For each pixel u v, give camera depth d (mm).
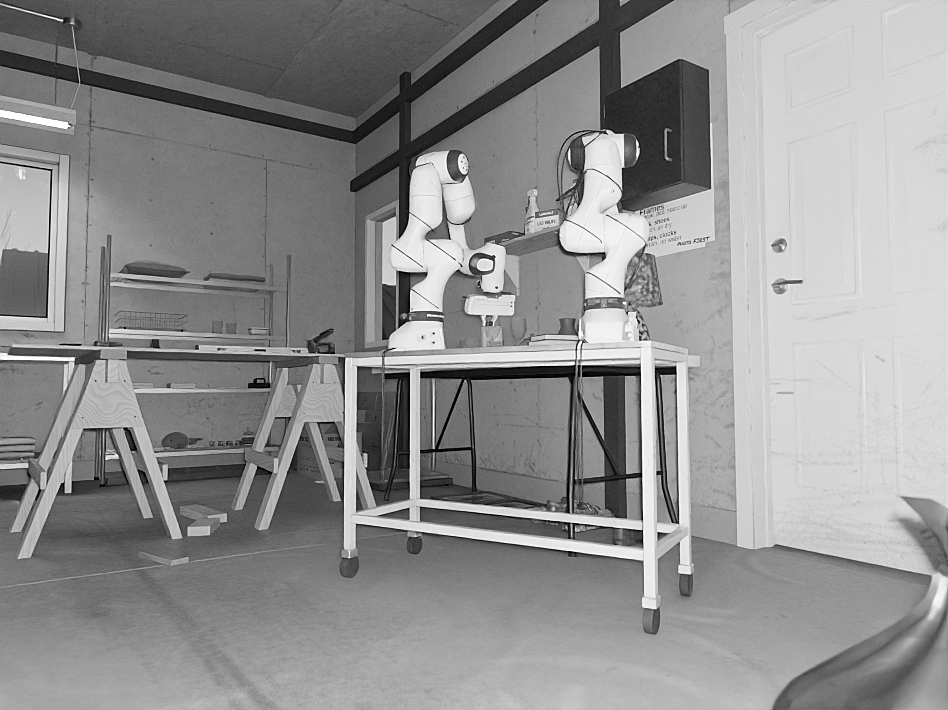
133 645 1578
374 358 2122
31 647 1567
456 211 2423
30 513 3289
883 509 2250
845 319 2372
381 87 5181
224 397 5047
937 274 2134
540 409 3595
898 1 2255
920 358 2166
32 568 2266
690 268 2806
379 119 5254
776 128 2613
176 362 4871
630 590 2005
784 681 1377
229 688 1349
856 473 2325
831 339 2411
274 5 4076
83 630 1677
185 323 4917
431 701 1291
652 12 3009
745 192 2599
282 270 5340
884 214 2273
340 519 3121
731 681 1377
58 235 4481
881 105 2291
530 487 3648
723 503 2643
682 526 1950
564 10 3523
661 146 2716
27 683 1373
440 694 1320
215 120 5102
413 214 2229
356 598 1932
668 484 2870
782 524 2546
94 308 4594
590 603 1883
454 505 2364
